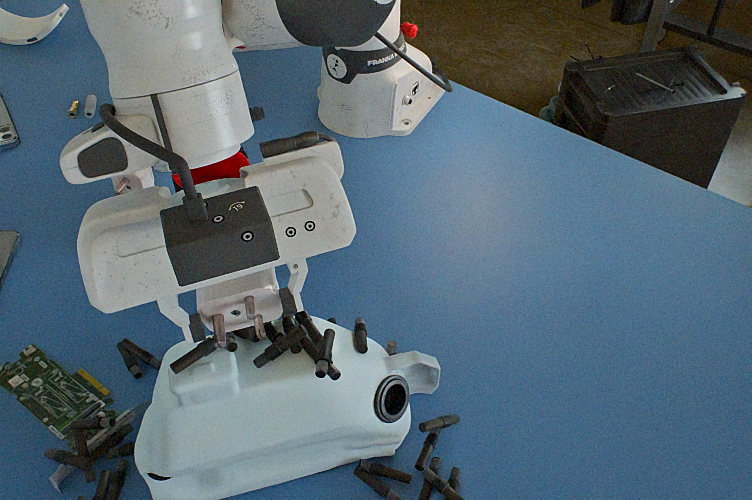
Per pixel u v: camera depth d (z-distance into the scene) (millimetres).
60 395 815
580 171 1096
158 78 478
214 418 646
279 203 553
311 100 1222
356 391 694
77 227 1006
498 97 2670
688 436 786
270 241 475
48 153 1118
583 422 797
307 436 685
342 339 706
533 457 767
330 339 659
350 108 1126
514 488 743
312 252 570
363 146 1136
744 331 886
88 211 542
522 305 912
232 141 508
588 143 1143
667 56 2239
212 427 650
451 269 954
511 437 783
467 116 1193
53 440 779
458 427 791
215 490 718
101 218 512
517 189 1066
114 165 496
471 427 791
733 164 2404
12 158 1109
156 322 890
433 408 808
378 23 517
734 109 2101
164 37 472
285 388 654
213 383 624
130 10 461
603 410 807
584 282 940
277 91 1240
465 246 984
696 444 780
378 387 714
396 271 951
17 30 1350
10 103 1209
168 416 637
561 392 823
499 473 754
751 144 2478
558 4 3162
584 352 862
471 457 767
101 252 523
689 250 981
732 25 3035
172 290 549
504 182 1077
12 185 1066
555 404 812
